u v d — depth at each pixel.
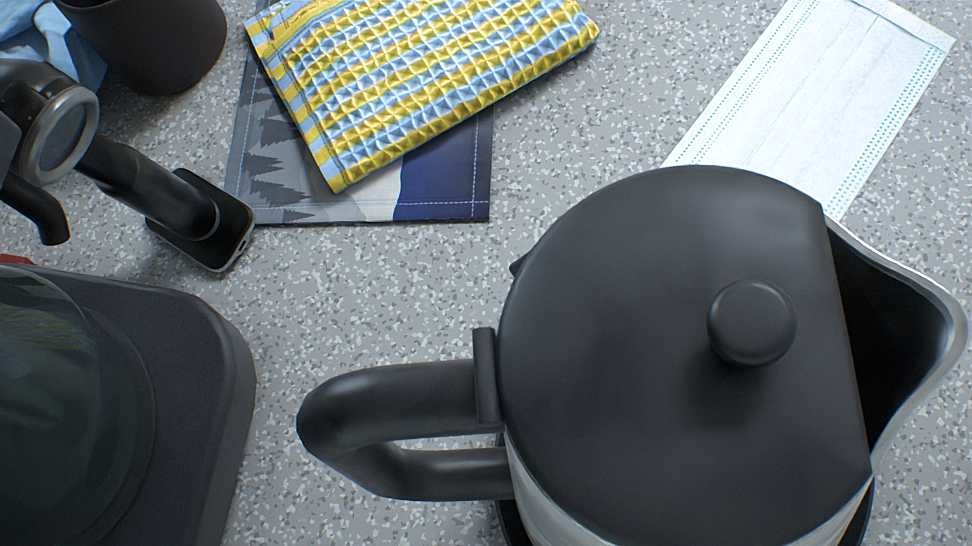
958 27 0.553
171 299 0.498
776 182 0.295
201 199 0.532
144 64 0.566
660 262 0.283
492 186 0.549
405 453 0.412
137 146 0.590
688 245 0.284
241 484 0.501
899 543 0.451
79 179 0.587
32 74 0.386
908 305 0.293
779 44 0.562
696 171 0.298
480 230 0.540
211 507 0.465
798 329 0.272
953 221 0.509
